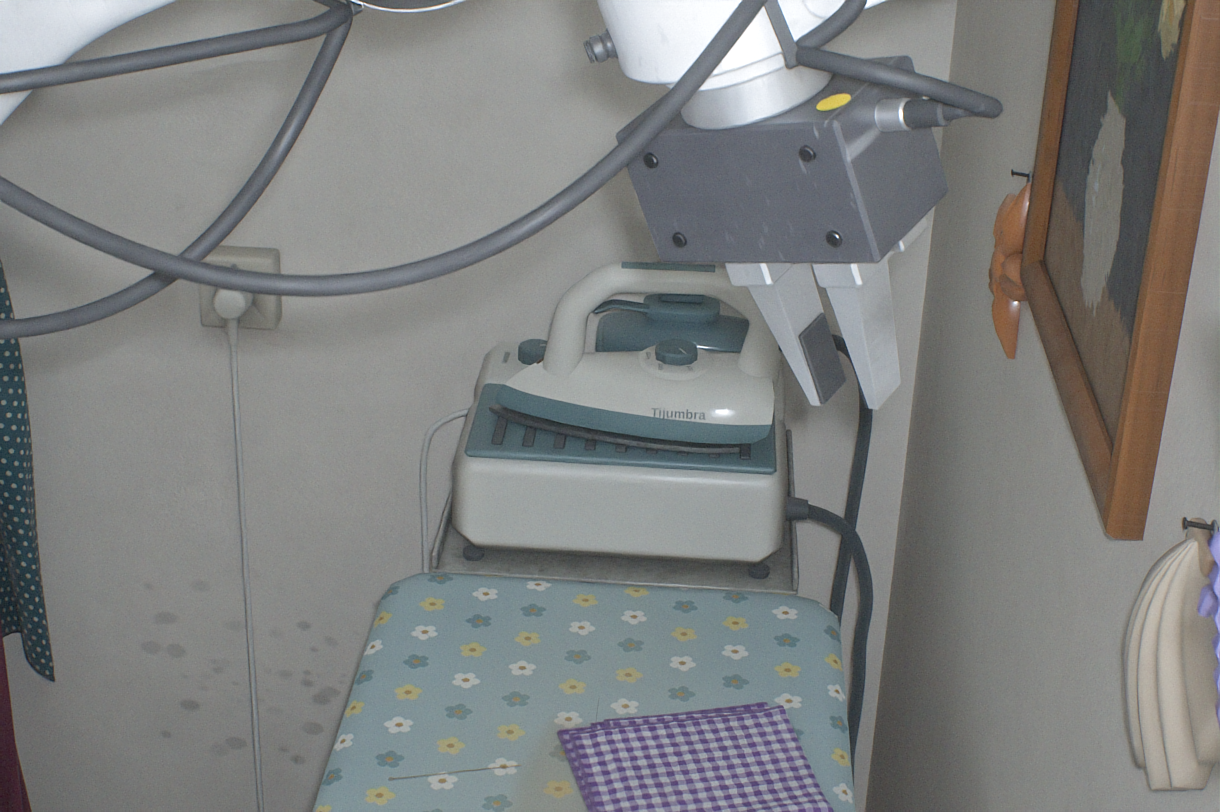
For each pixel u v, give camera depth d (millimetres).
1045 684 1185
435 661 1558
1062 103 1183
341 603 2139
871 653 2126
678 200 711
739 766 1437
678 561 1746
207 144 1914
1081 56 1141
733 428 1671
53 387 2043
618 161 604
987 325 1508
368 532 2097
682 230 719
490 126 1889
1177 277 893
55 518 2113
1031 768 1213
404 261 1957
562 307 1680
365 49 1863
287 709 2206
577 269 1949
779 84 665
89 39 722
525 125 1887
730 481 1681
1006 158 1460
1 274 1884
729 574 1728
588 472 1685
